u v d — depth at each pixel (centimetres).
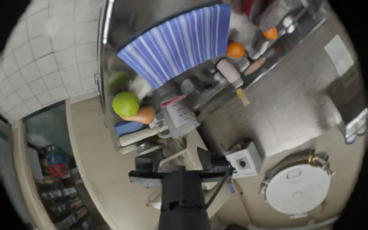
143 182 17.3
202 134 95.8
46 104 78.2
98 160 95.6
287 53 31.6
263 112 52.9
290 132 41.9
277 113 46.4
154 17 13.7
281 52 33.9
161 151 23.2
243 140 67.3
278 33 30.1
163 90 39.0
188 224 7.7
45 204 75.1
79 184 273.4
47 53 41.8
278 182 44.2
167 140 98.0
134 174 17.0
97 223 205.4
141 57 19.7
